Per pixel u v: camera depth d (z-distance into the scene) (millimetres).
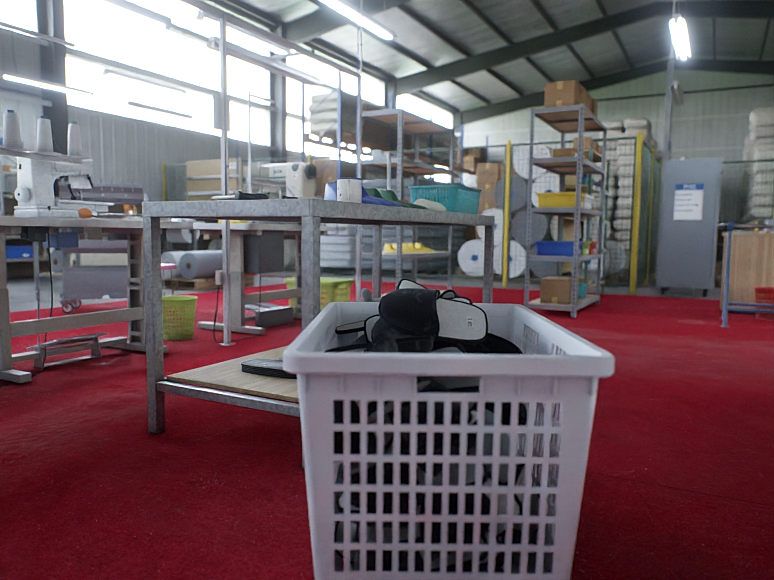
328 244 10353
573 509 1083
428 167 5861
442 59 17306
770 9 13726
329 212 1807
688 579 1254
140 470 1793
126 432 2130
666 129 8062
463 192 2898
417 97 20300
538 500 1320
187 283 7547
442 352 1449
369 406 1081
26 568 1267
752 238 5535
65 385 2766
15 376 2767
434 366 1018
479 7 14166
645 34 17214
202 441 2047
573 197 5242
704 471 1835
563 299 5398
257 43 5973
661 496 1654
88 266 5478
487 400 1049
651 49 18571
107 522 1471
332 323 1644
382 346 1230
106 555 1321
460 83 19786
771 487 1723
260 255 4206
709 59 18915
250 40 5884
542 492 1077
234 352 3571
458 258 9235
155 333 2086
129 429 2162
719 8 14187
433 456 1067
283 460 1884
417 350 1353
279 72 4678
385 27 5577
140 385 2782
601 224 6224
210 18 5278
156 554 1328
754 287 5378
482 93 21217
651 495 1660
